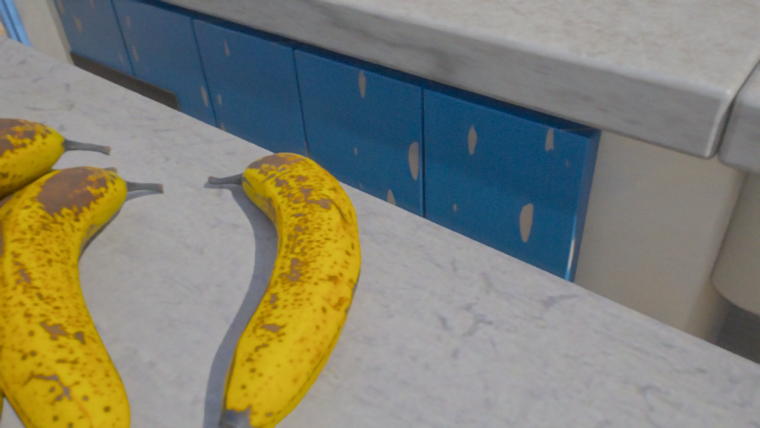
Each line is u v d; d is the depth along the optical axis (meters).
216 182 0.369
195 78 0.642
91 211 0.312
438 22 0.423
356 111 0.522
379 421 0.249
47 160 0.330
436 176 0.504
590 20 0.410
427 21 0.427
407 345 0.277
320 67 0.521
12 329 0.239
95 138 0.427
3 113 0.460
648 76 0.354
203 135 0.423
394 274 0.312
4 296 0.248
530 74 0.398
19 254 0.261
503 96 0.419
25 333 0.238
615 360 0.266
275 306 0.253
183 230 0.346
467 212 0.503
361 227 0.341
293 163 0.333
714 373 0.259
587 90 0.380
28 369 0.231
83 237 0.301
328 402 0.256
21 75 0.509
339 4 0.465
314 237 0.282
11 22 2.280
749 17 0.403
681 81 0.345
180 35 0.619
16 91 0.487
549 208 0.451
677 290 0.451
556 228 0.457
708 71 0.349
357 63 0.504
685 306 0.457
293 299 0.254
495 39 0.401
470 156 0.471
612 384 0.257
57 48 2.220
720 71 0.348
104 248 0.338
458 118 0.460
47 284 0.255
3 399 0.265
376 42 0.462
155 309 0.301
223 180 0.368
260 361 0.235
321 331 0.249
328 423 0.249
